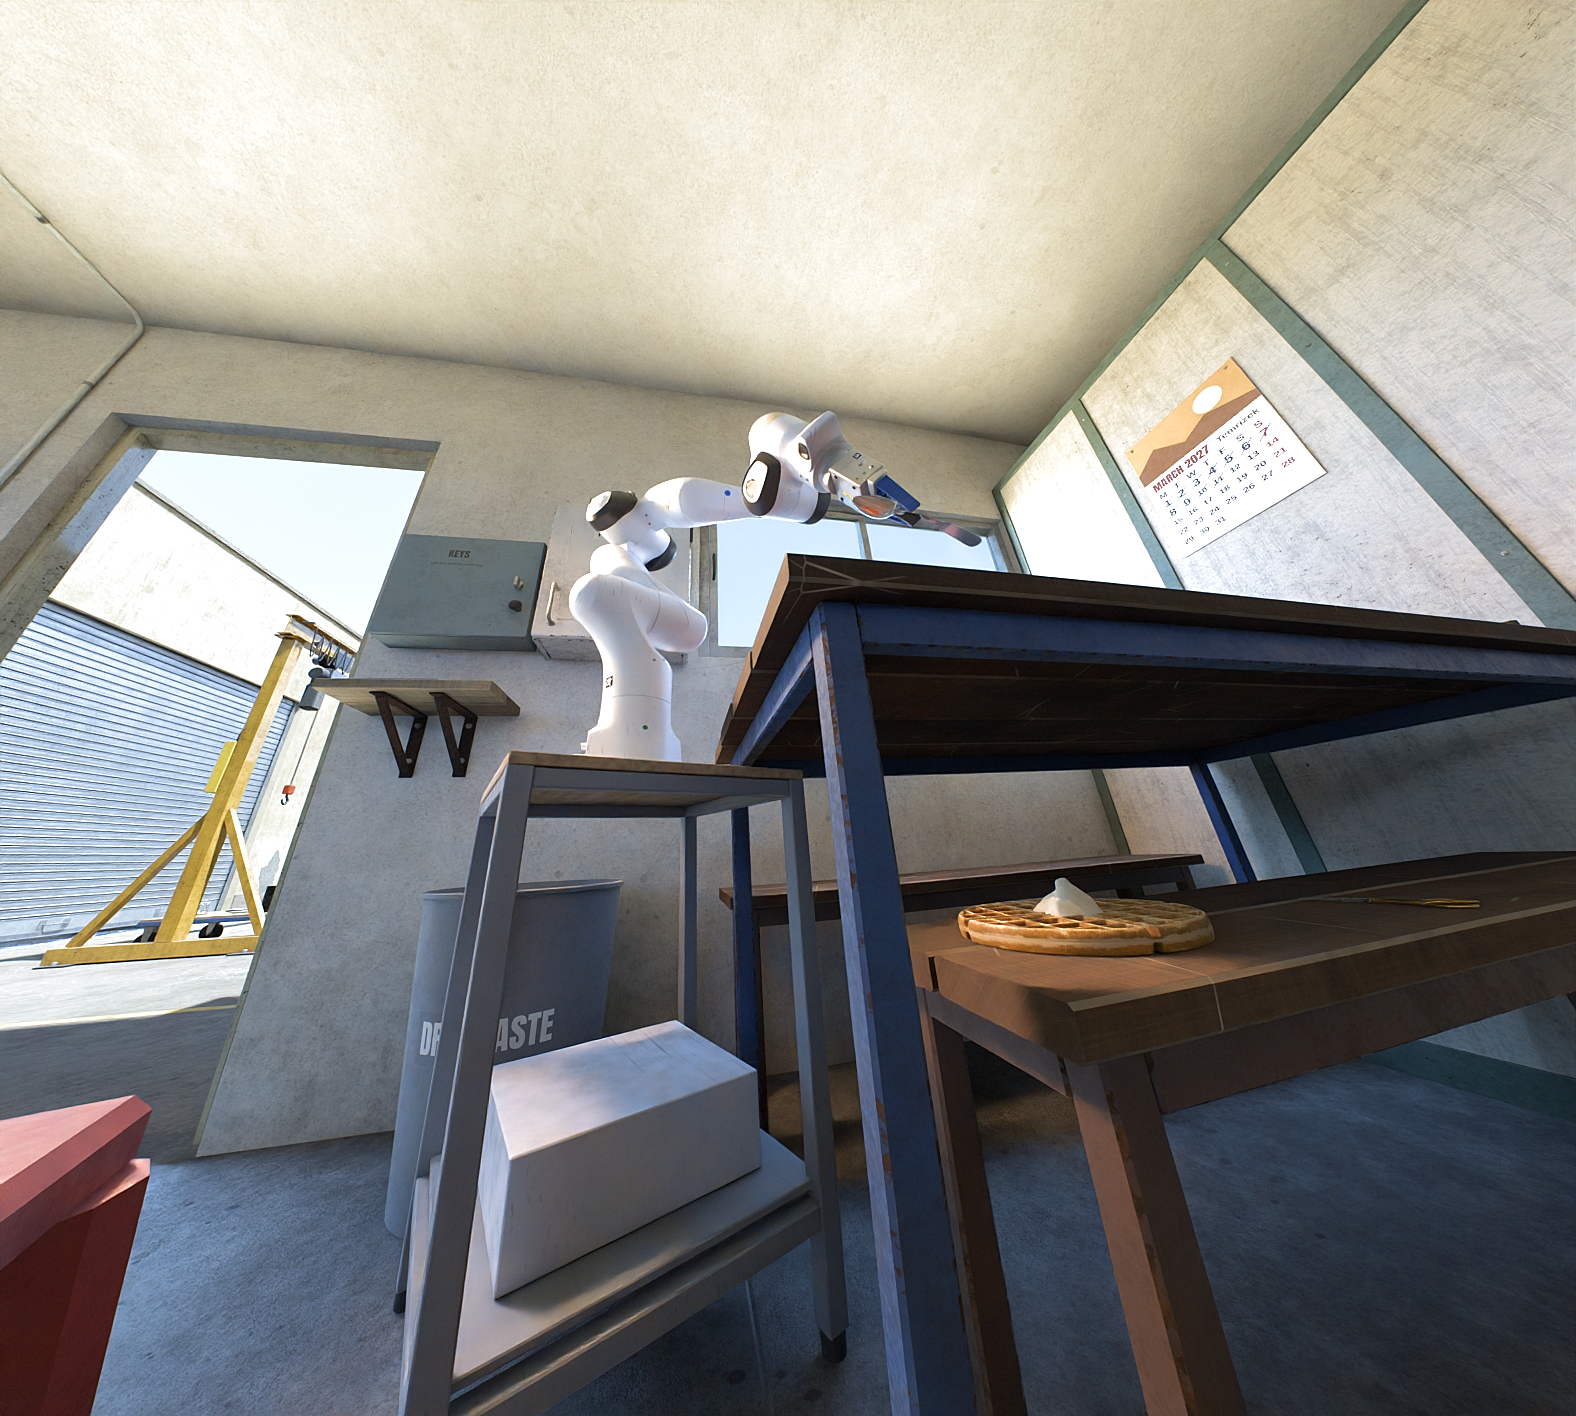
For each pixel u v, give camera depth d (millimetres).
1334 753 921
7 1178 101
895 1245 193
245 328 1536
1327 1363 379
